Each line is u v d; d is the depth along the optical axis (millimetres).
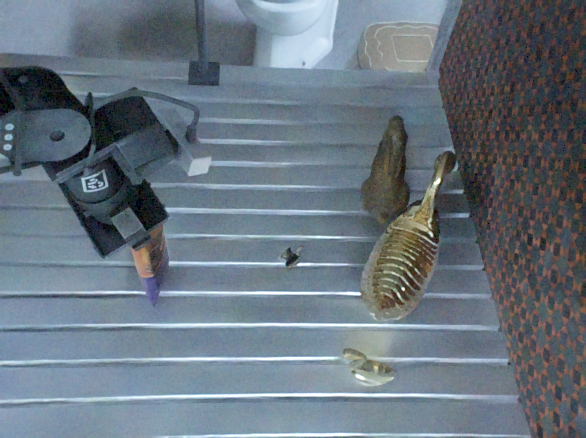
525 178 850
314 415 822
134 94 623
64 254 941
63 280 915
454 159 809
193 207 1012
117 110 622
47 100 541
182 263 948
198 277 934
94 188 633
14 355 843
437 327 920
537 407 813
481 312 935
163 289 917
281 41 2306
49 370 834
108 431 792
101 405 811
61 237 973
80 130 565
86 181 620
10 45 2499
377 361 856
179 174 1051
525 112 856
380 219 990
